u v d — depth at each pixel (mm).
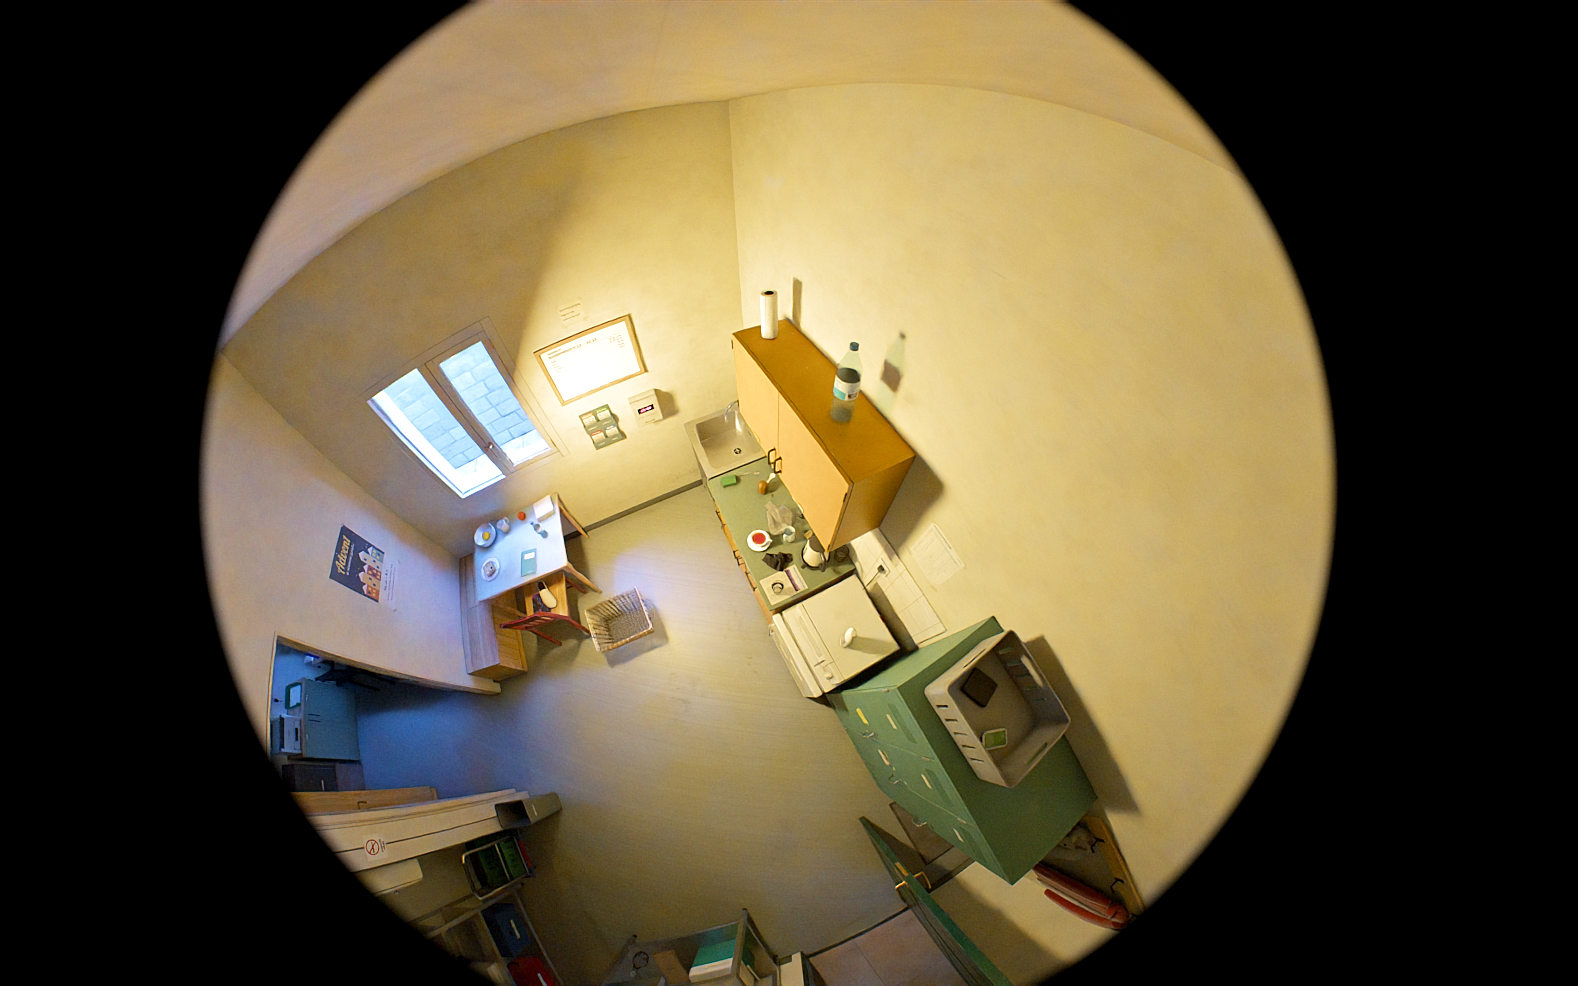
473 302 1317
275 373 706
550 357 1815
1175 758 363
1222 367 250
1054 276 490
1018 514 840
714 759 2164
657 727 2291
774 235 1419
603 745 2171
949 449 1031
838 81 574
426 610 1869
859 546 1955
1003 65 202
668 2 129
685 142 1218
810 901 1461
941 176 587
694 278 1896
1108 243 352
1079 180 331
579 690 2415
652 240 1592
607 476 2844
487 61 131
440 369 1464
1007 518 885
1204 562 345
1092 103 190
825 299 1315
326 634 896
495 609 2421
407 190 638
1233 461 268
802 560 2122
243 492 551
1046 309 545
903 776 1221
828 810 1914
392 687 2114
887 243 873
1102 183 298
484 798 1471
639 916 1324
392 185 430
